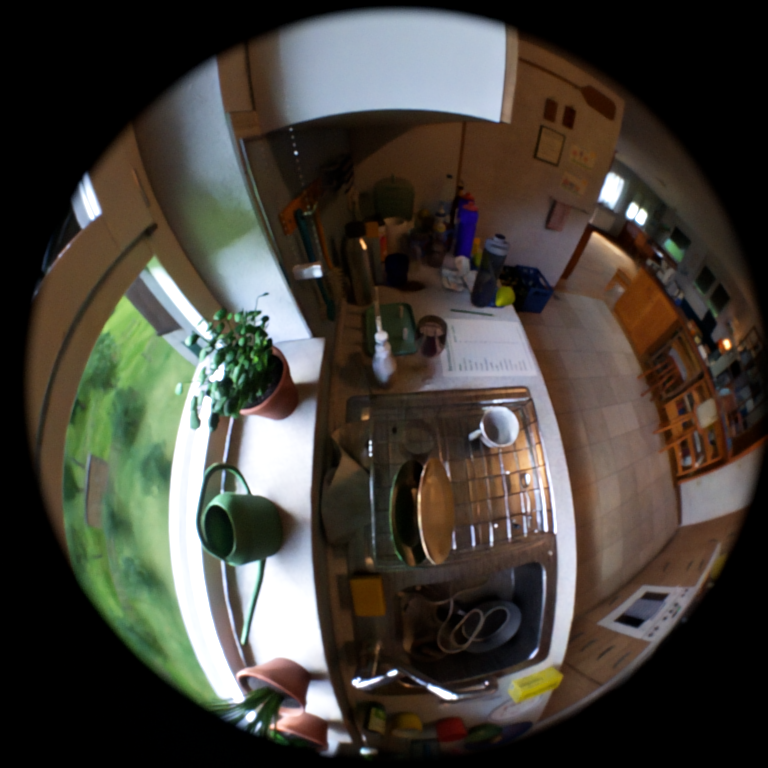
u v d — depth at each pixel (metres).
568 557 0.349
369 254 0.560
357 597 0.317
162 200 0.116
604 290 2.278
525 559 0.366
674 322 1.094
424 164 0.788
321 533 0.371
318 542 0.347
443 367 0.604
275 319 0.381
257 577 0.200
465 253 0.823
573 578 0.316
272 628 0.182
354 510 0.386
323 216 0.456
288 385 0.311
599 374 1.615
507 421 0.469
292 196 0.275
